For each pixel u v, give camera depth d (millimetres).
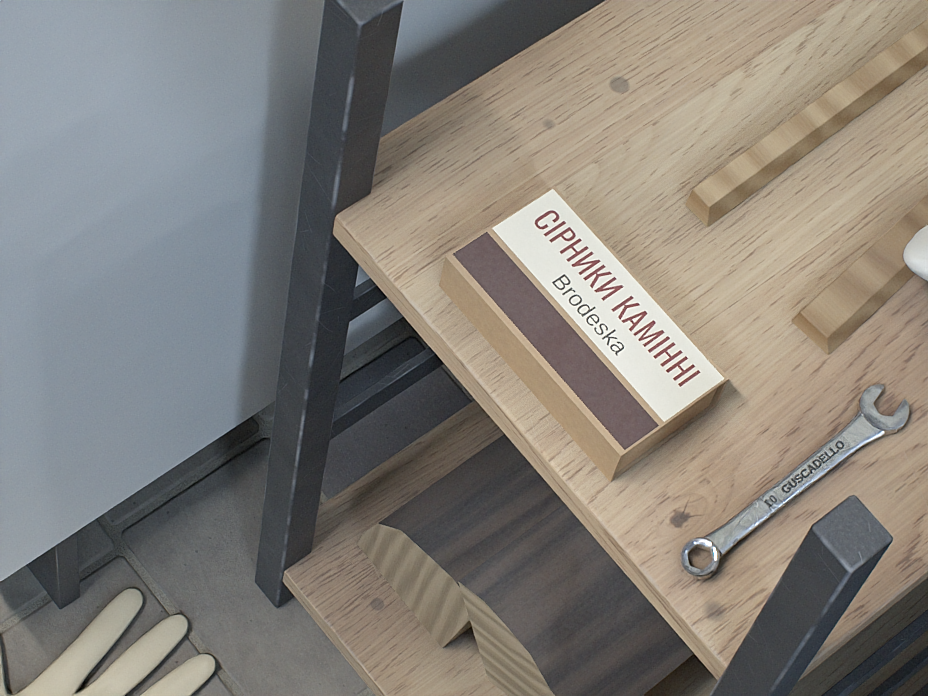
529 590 1360
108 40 1030
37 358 1219
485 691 1460
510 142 1154
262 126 1193
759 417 1101
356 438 1597
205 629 1523
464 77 1310
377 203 1129
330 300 1199
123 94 1075
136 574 1535
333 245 1149
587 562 1372
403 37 1222
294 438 1329
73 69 1029
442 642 1464
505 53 1322
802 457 1094
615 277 1095
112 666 1493
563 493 1082
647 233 1140
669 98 1177
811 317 1115
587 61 1182
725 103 1180
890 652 1214
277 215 1285
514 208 1137
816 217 1155
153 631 1507
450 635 1447
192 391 1389
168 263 1239
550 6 1314
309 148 1101
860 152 1177
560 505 1432
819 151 1174
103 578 1531
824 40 1206
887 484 1093
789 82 1191
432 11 1222
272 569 1492
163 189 1172
